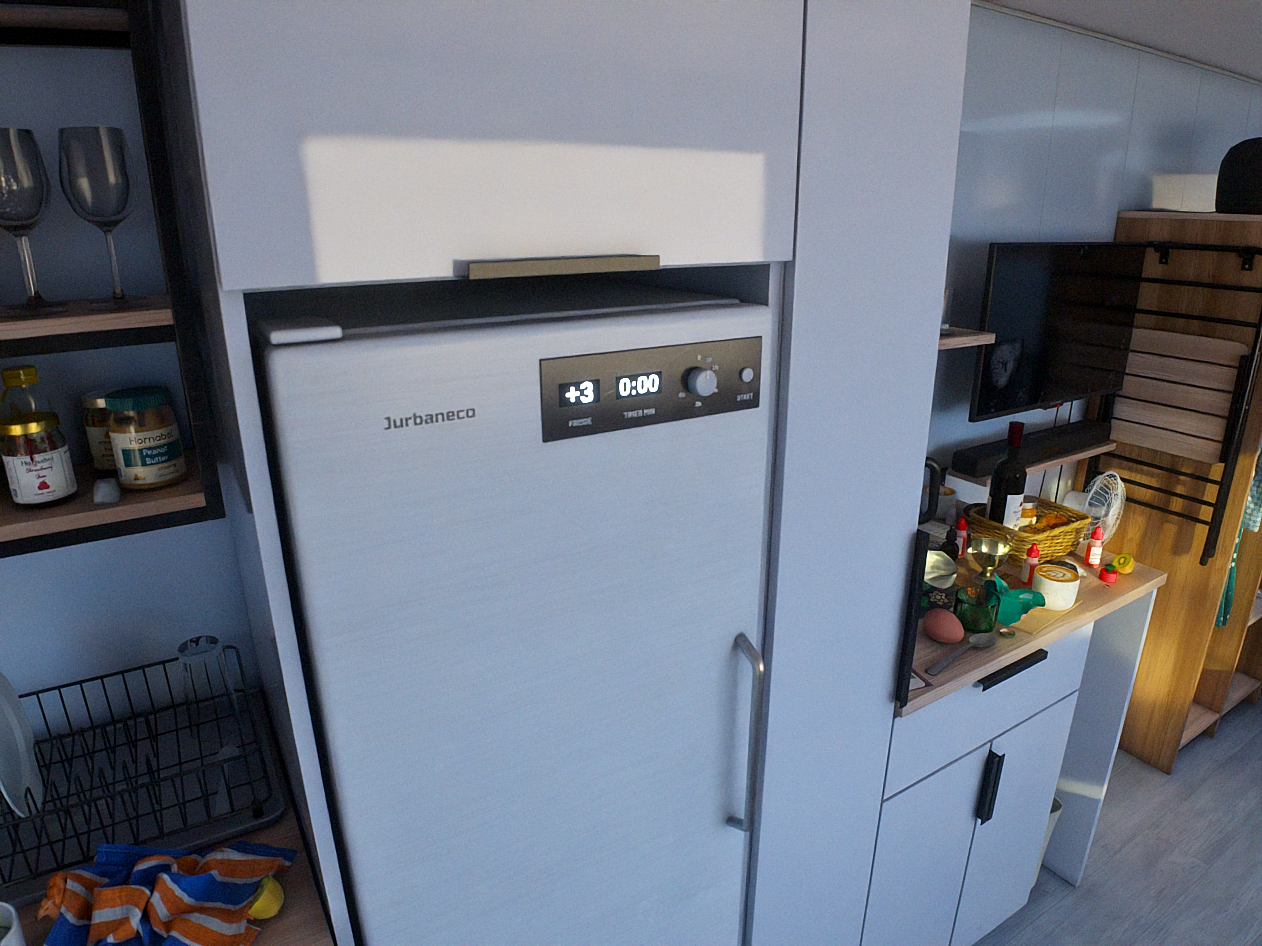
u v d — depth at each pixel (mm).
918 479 1127
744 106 804
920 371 1065
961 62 951
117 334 850
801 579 1050
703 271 1014
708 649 981
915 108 931
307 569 690
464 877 876
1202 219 2053
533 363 750
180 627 1195
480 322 778
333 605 710
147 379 1082
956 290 1946
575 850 956
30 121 931
